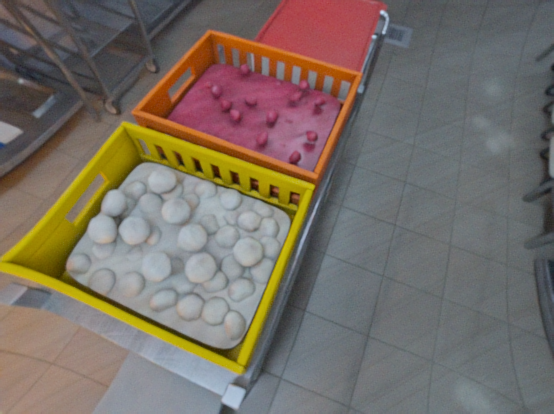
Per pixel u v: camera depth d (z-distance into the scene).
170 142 0.598
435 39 2.488
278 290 0.592
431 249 1.574
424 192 1.743
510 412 1.256
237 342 0.508
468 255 1.564
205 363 0.526
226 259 0.566
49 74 1.862
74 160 1.766
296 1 1.087
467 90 2.195
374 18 1.051
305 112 0.740
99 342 1.303
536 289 1.491
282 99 0.758
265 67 0.971
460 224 1.651
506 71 2.300
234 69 0.809
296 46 0.952
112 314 0.437
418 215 1.669
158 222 0.603
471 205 1.714
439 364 1.311
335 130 0.624
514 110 2.102
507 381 1.299
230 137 0.694
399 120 2.011
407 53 2.377
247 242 0.529
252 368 0.525
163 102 0.703
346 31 1.005
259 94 0.762
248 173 0.587
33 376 1.250
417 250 1.569
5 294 0.514
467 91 2.189
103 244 0.567
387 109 2.056
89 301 0.444
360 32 1.006
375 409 1.221
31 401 1.218
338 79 0.746
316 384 1.260
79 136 1.855
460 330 1.381
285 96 0.765
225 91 0.760
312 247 1.556
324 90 0.969
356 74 0.713
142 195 0.629
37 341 1.304
